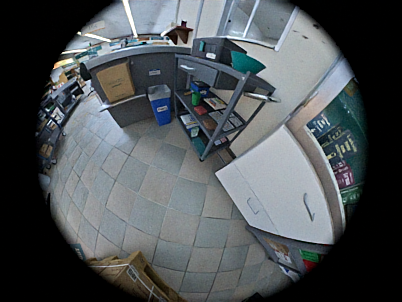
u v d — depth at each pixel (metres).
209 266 0.295
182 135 1.052
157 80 0.740
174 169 0.802
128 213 0.446
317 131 0.131
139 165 0.726
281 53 0.200
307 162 0.137
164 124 1.076
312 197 0.112
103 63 0.244
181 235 0.467
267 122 0.505
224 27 0.343
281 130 0.197
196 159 0.915
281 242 0.191
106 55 0.206
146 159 0.781
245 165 0.395
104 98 0.475
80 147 0.515
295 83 0.236
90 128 0.717
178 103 1.207
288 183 0.204
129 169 0.671
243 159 0.395
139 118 0.993
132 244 0.285
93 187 0.408
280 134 0.204
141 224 0.433
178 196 0.669
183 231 0.493
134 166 0.704
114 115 0.696
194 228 0.527
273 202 0.276
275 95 0.376
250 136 0.689
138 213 0.481
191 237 0.471
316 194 0.100
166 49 0.476
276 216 0.260
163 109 0.862
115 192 0.500
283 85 0.302
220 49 0.275
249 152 0.348
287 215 0.201
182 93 0.721
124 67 0.331
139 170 0.700
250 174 0.381
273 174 0.261
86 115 0.799
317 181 0.105
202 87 0.643
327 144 0.108
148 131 0.973
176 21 0.562
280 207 0.240
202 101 0.696
